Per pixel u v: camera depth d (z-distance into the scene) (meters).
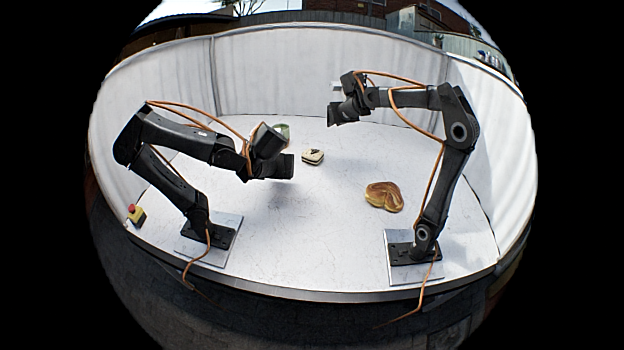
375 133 1.103
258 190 0.698
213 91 1.161
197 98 1.005
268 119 1.212
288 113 1.263
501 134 0.484
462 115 0.245
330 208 0.642
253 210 0.622
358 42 0.923
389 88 0.380
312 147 0.943
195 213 0.417
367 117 1.218
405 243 0.502
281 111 1.255
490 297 0.629
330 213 0.625
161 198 0.627
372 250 0.514
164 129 0.284
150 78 0.553
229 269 0.449
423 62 0.919
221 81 1.141
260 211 0.621
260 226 0.573
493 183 0.552
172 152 0.843
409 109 1.146
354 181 0.754
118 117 0.416
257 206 0.637
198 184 0.708
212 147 0.356
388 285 0.423
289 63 1.045
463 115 0.243
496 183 0.525
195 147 0.337
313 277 0.451
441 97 0.273
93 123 0.229
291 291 0.420
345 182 0.748
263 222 0.586
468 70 0.649
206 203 0.453
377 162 0.863
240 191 0.690
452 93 0.248
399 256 0.467
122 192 0.493
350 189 0.717
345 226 0.584
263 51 1.004
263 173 0.461
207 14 3.249
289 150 0.916
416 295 0.388
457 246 0.490
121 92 0.384
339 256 0.501
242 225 0.571
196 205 0.409
